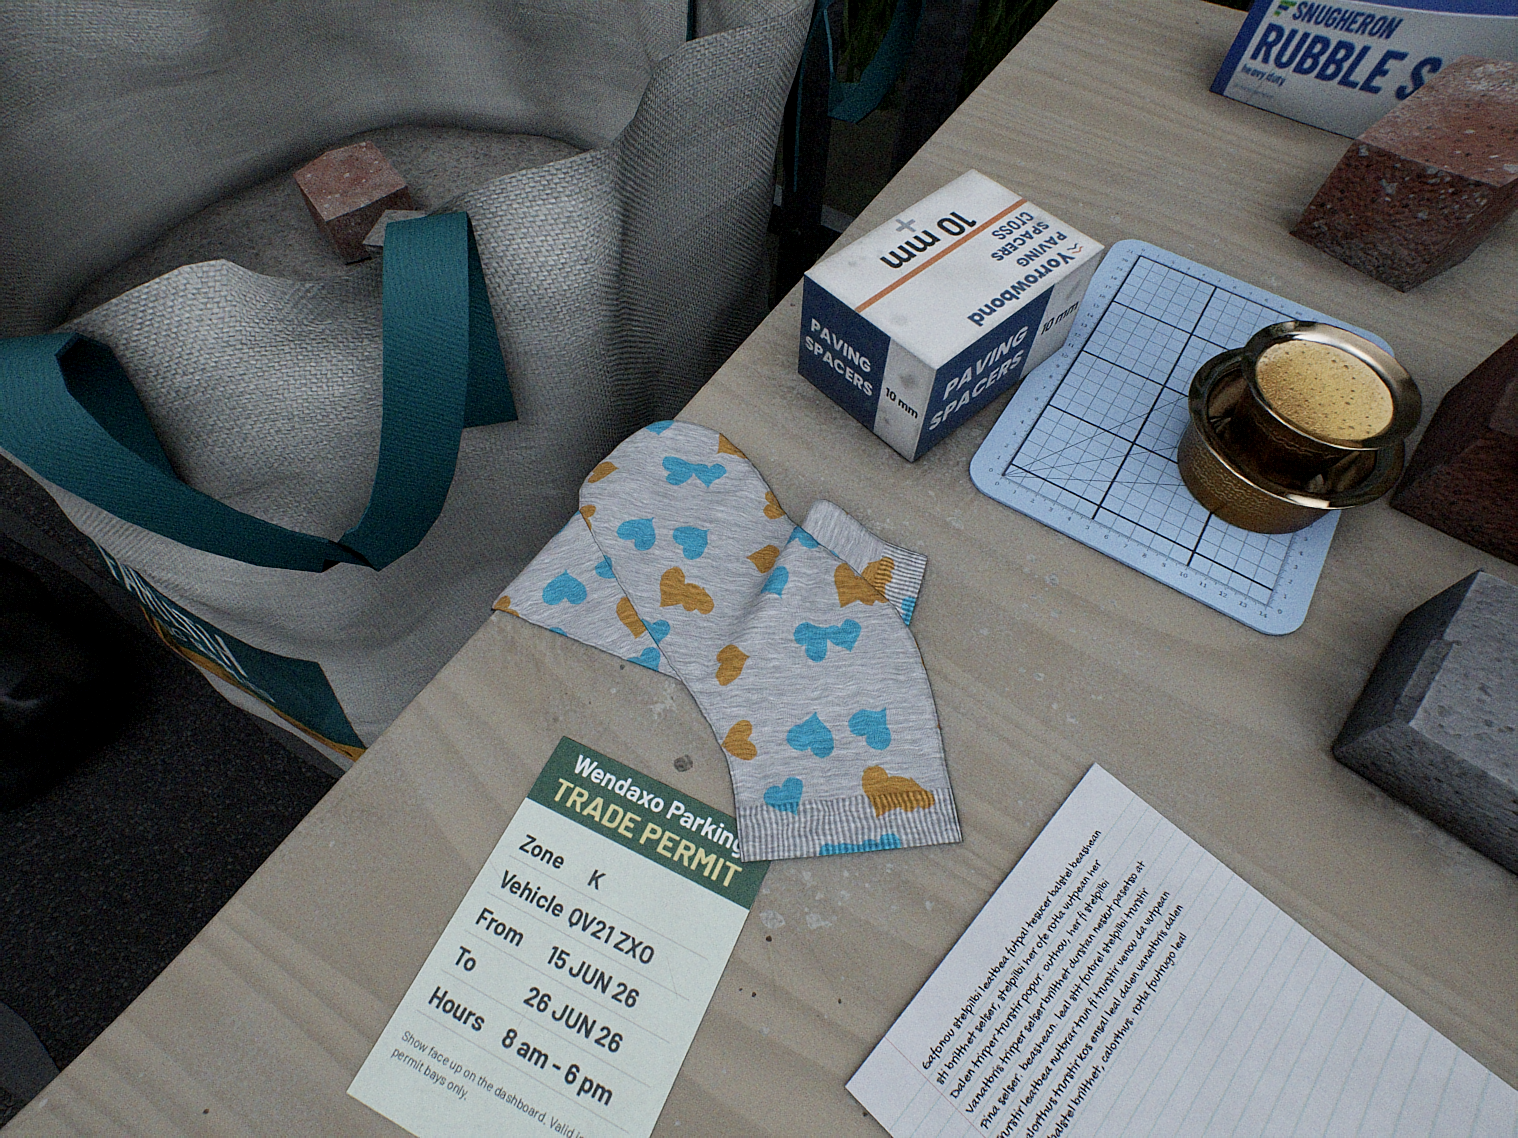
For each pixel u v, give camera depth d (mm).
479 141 1181
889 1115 302
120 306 509
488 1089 305
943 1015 319
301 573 680
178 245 1053
